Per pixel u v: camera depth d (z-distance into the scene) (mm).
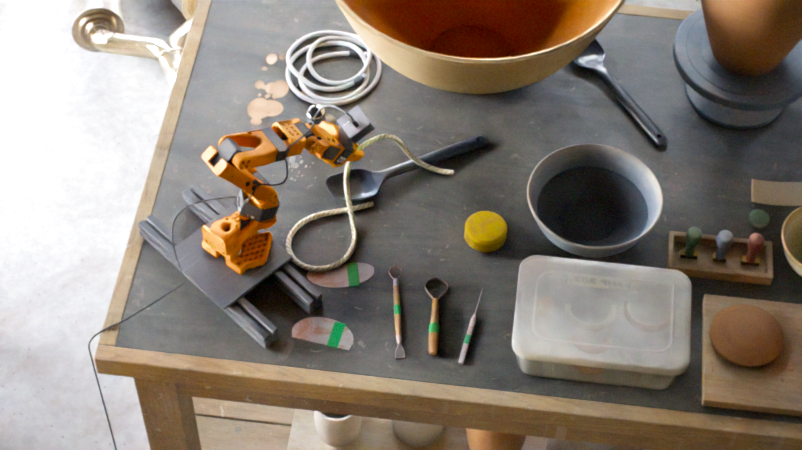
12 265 3503
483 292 2540
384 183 2676
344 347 2471
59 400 3292
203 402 3063
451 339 2484
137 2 4016
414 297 2532
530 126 2759
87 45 3789
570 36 2727
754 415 2406
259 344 2473
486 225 2586
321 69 2836
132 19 3979
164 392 2585
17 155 3699
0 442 3228
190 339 2477
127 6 4007
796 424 2396
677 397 2424
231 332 2486
